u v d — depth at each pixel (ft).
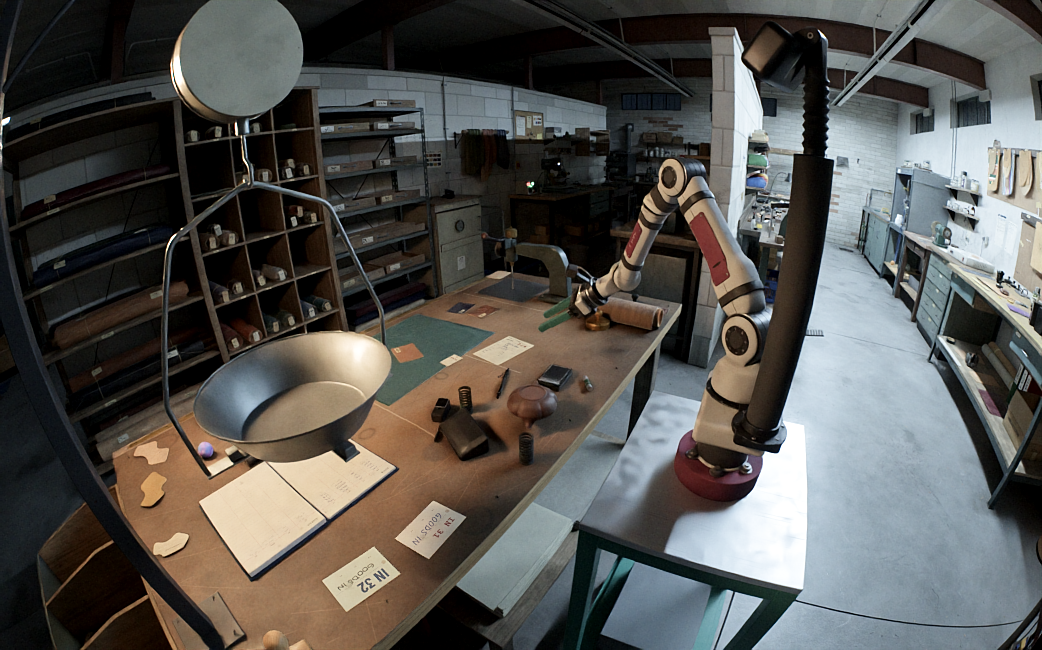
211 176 6.921
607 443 5.521
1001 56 3.852
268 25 1.053
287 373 1.855
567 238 17.400
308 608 1.471
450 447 2.602
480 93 13.493
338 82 9.083
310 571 1.668
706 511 2.023
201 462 1.237
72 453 0.773
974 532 3.061
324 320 9.277
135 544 0.956
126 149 5.390
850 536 4.075
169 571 1.463
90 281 5.331
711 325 8.321
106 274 5.619
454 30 14.116
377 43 14.711
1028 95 3.089
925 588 2.787
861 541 3.933
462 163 13.634
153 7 5.696
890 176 17.773
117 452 2.243
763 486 2.123
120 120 4.528
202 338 7.074
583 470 5.058
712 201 2.055
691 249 8.171
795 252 1.373
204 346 6.726
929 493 4.197
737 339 1.885
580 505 4.512
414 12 9.234
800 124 20.344
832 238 21.528
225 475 2.230
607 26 13.151
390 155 11.088
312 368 1.906
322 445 1.362
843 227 20.845
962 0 3.153
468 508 2.119
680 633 2.673
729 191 7.176
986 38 3.769
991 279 5.770
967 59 5.673
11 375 7.824
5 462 4.228
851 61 11.742
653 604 2.987
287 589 1.548
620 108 27.205
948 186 9.443
